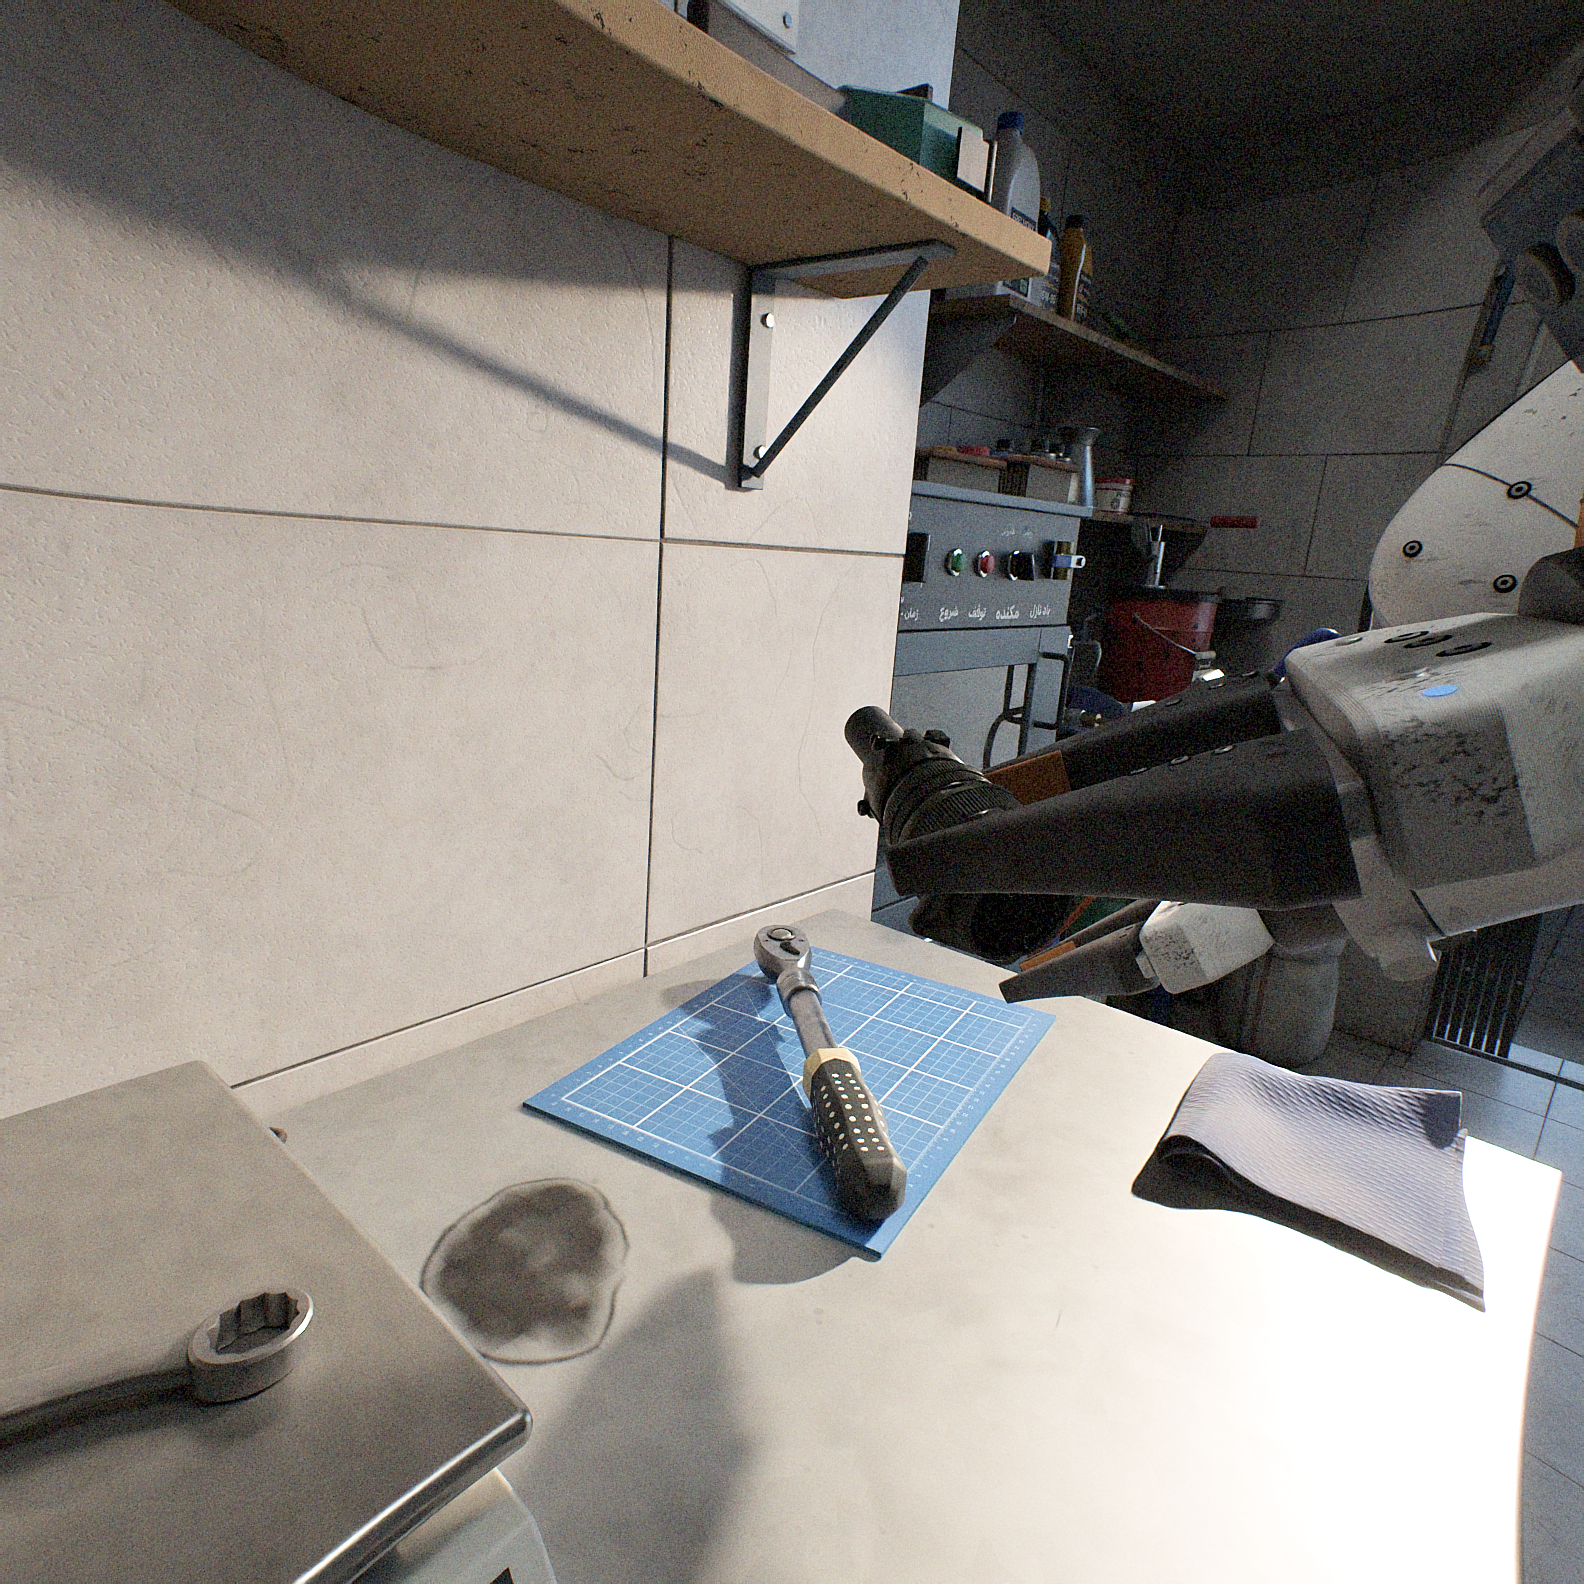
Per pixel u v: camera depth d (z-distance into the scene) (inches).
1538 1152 89.96
